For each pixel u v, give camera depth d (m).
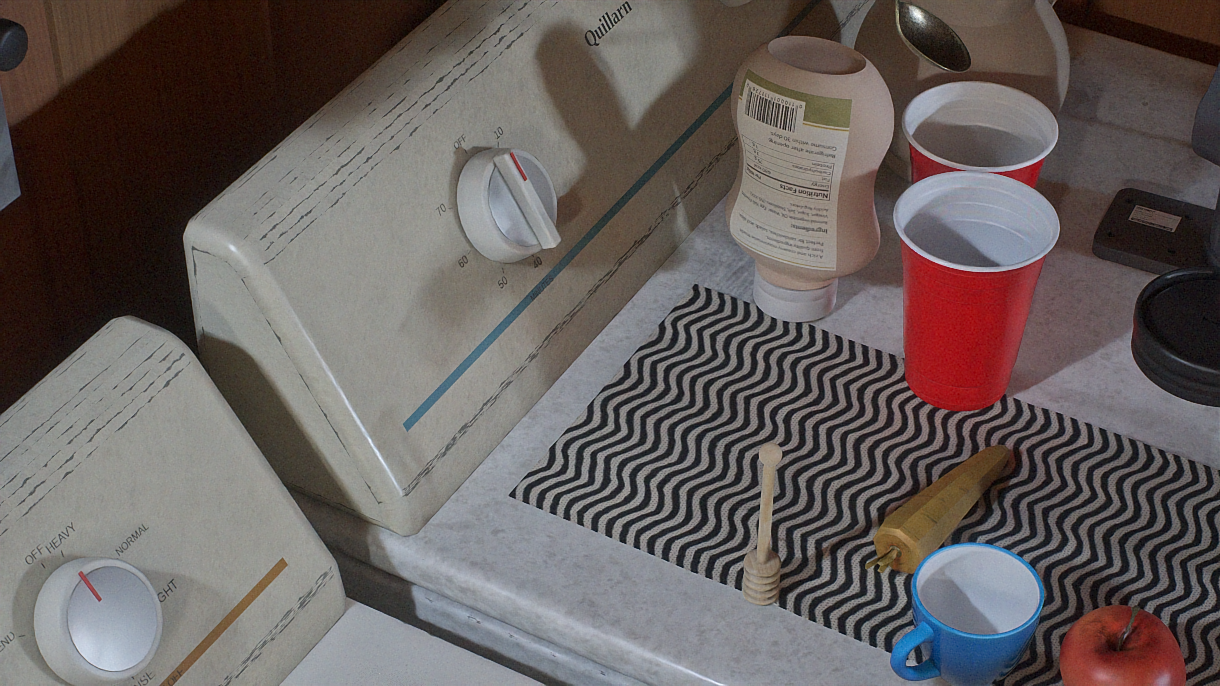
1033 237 1.425
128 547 1.221
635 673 1.318
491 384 1.418
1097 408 1.458
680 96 1.582
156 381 1.252
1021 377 1.480
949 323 1.402
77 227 1.525
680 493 1.398
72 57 1.465
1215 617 1.324
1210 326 1.245
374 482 1.351
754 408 1.455
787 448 1.428
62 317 1.542
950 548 1.281
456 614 1.373
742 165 1.477
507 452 1.427
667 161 1.564
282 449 1.374
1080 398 1.465
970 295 1.382
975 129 1.534
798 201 1.458
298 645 1.296
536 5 1.492
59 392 1.232
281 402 1.349
